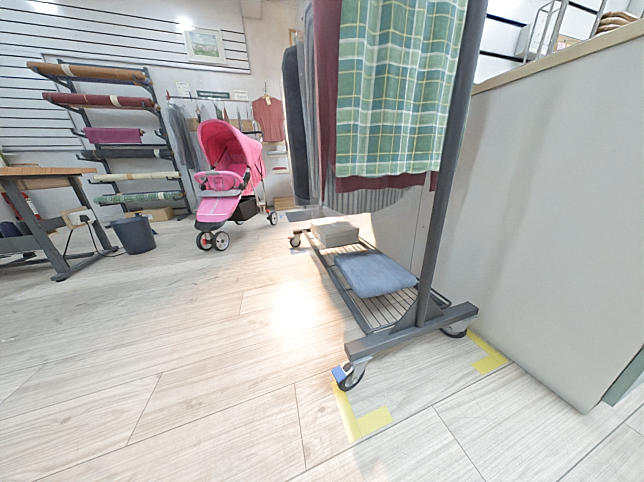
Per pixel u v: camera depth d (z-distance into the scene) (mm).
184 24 2223
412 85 466
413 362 614
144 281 1137
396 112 475
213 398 538
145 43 2189
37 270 1325
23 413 522
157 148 2544
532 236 518
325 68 458
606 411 478
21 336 776
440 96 499
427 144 528
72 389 576
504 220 575
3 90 1981
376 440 444
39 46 1962
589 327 443
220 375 598
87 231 2209
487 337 674
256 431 467
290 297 945
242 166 1867
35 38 1938
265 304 903
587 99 401
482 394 523
